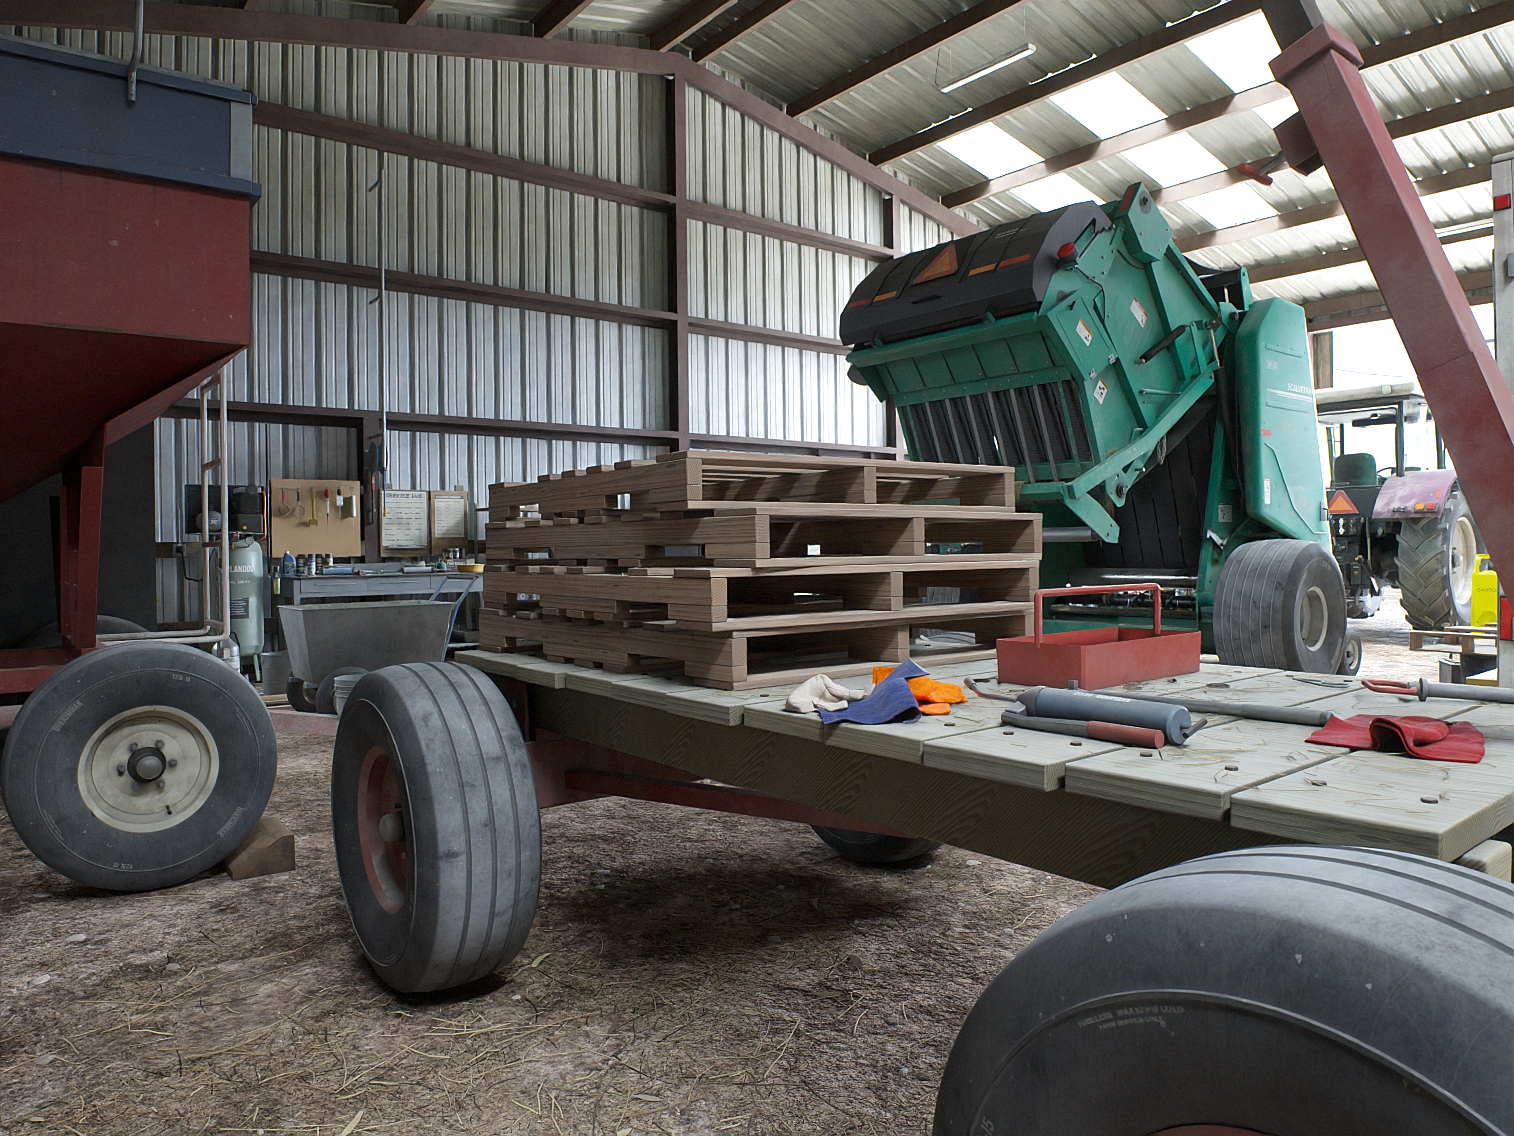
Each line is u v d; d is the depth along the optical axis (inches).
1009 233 262.89
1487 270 580.53
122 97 120.24
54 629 183.10
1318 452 314.03
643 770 114.55
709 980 100.58
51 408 129.10
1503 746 54.05
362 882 103.09
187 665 128.66
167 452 348.27
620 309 452.43
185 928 114.62
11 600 186.74
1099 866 53.89
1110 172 540.64
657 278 473.76
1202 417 301.42
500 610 113.96
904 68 475.52
